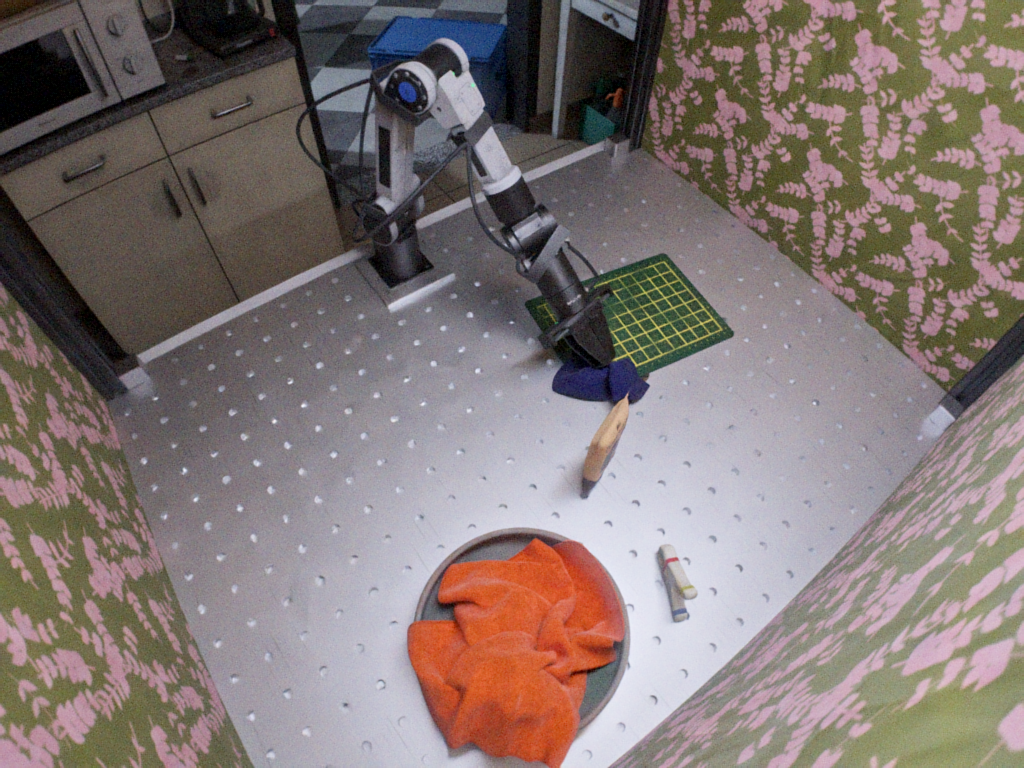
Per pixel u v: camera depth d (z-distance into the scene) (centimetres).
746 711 39.6
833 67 83.1
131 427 86.5
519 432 87.8
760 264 109.4
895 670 23.9
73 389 75.2
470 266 107.0
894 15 70.8
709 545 78.3
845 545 76.9
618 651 65.8
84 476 63.7
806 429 88.9
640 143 128.4
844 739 21.7
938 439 87.4
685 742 45.3
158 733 45.9
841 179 92.3
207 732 55.6
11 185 119.7
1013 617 18.1
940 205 79.6
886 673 24.5
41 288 69.3
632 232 113.3
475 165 75.5
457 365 94.5
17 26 98.9
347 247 224.6
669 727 57.8
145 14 142.2
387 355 95.4
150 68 123.2
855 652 31.5
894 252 90.3
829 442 87.6
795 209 103.4
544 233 81.0
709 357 96.4
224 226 166.5
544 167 124.9
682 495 82.5
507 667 56.9
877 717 21.0
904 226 86.5
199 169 149.4
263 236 177.5
